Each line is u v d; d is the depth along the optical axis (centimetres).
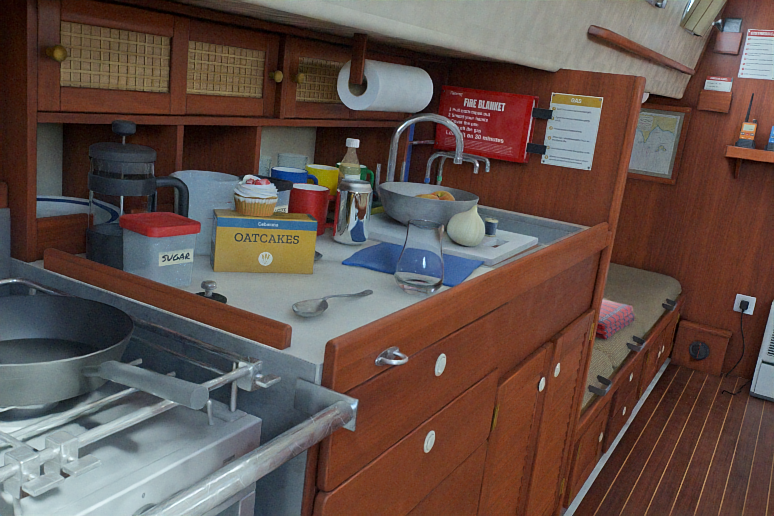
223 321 85.3
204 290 99.3
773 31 332.7
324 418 73.3
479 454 130.1
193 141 145.4
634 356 266.0
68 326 82.8
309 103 149.5
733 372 361.6
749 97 341.1
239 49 131.3
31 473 53.3
